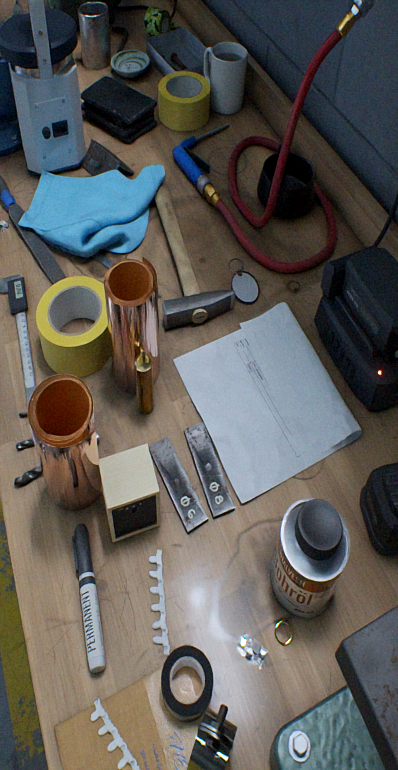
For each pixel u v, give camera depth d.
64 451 0.545
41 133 0.962
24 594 0.592
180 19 1.420
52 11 0.945
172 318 0.795
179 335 0.803
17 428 0.711
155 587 0.596
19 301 0.821
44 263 0.873
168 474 0.671
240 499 0.654
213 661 0.557
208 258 0.896
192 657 0.535
